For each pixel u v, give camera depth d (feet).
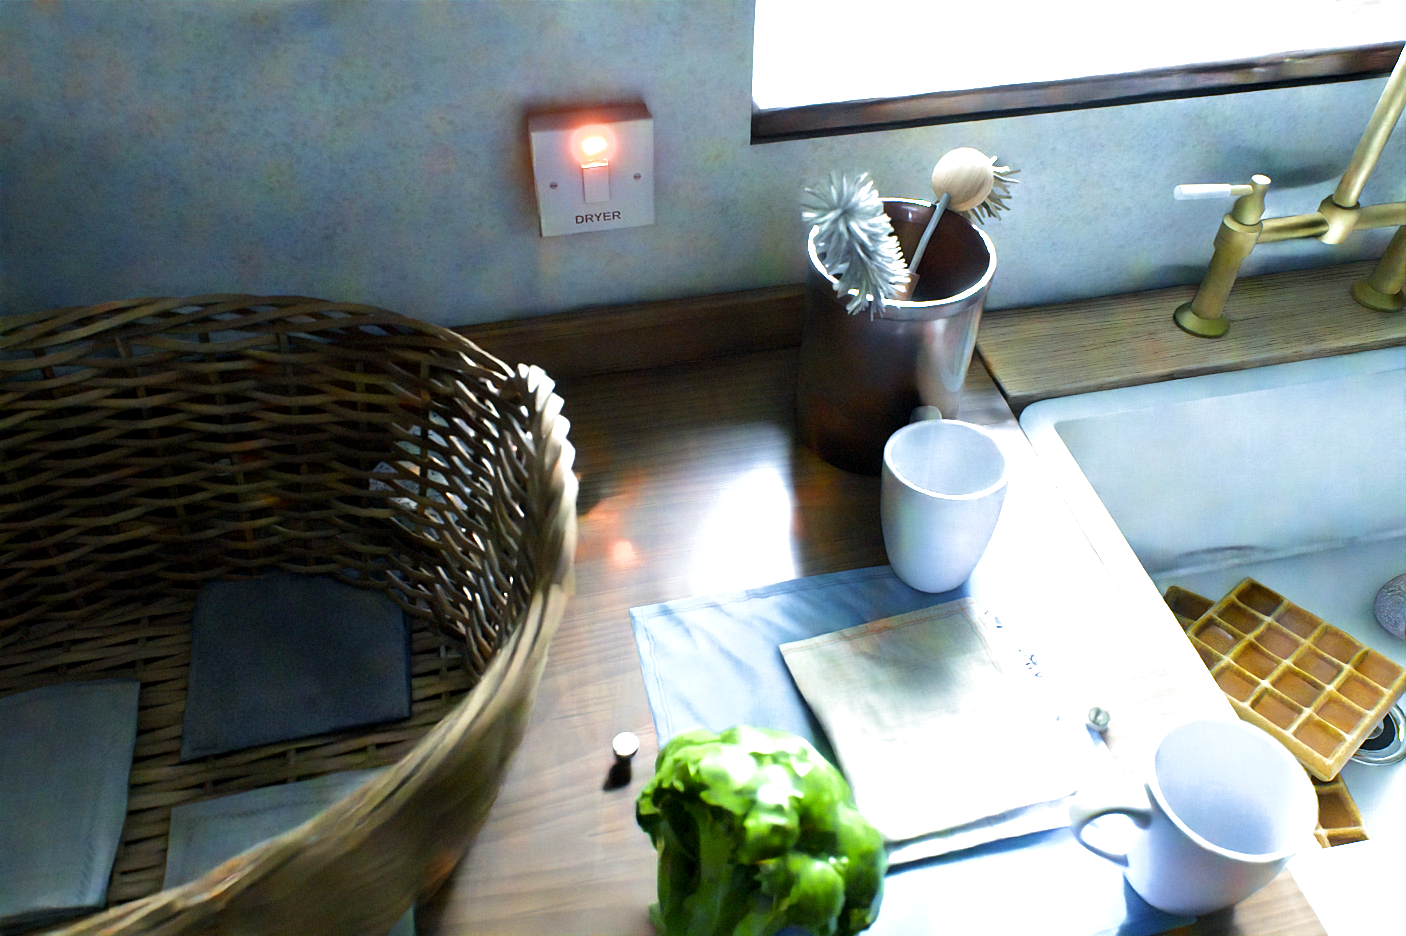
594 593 2.558
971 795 2.179
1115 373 3.115
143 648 2.397
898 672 2.378
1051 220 3.121
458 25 2.373
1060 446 2.957
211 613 2.409
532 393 1.764
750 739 1.853
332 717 2.259
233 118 2.409
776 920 1.744
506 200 2.698
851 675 2.371
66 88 2.289
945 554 2.406
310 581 2.480
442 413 2.145
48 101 2.300
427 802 1.584
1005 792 2.182
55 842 2.015
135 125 2.374
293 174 2.531
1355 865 2.550
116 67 2.281
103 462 2.281
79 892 1.969
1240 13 3.076
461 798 1.668
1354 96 3.042
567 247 2.832
